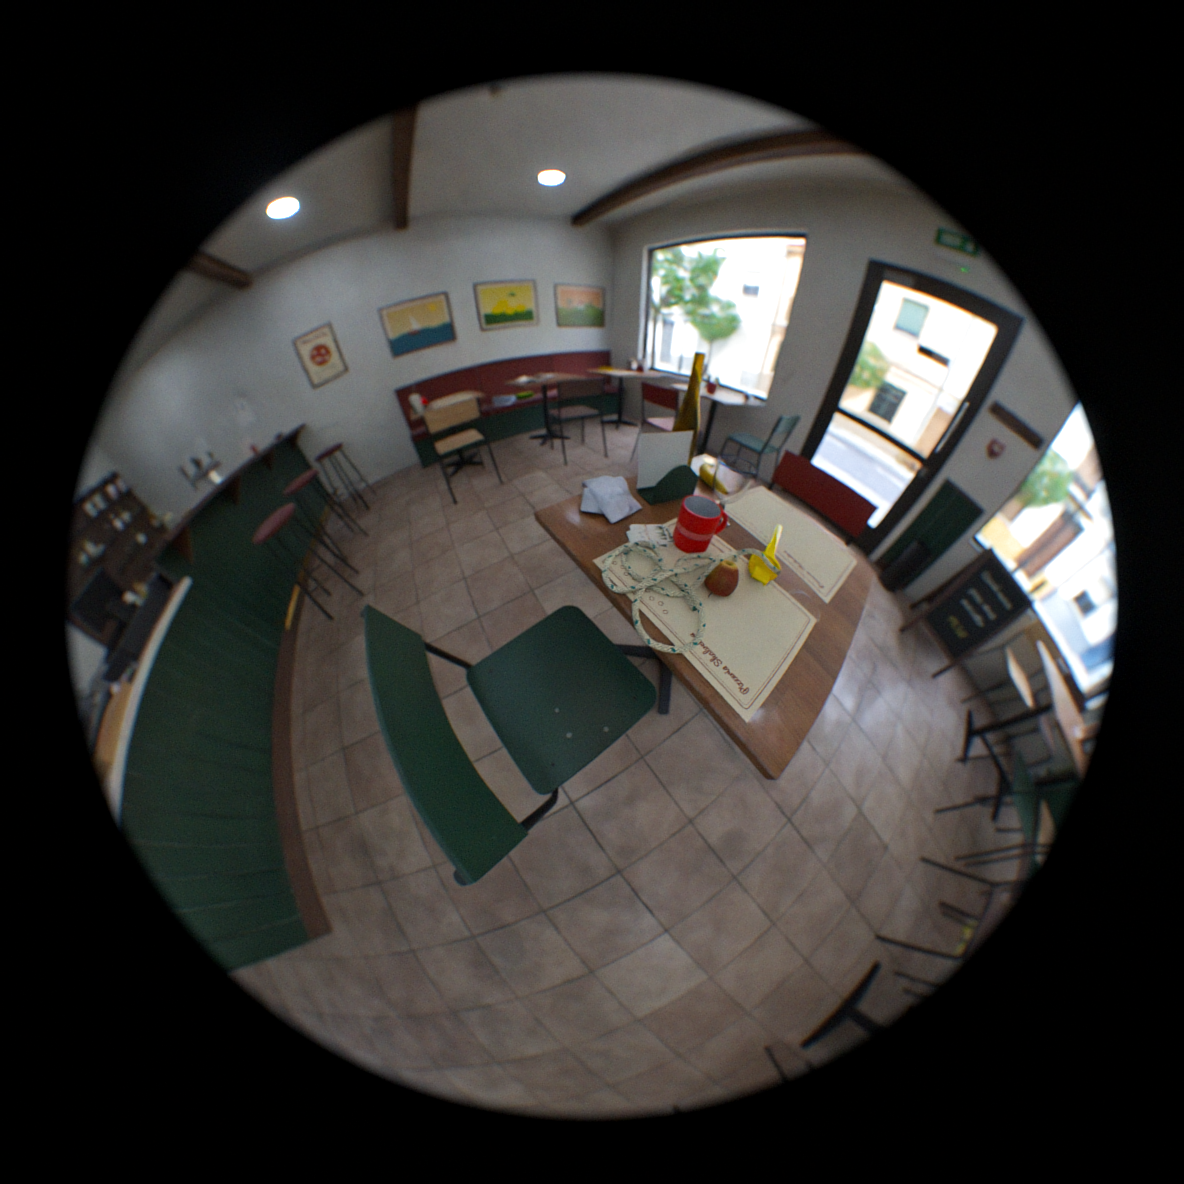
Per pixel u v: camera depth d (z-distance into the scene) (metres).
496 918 0.477
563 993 0.278
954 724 0.625
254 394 0.871
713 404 1.855
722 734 0.907
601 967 0.361
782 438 1.816
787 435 1.593
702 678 0.337
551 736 0.547
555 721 0.568
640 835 0.696
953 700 0.716
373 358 1.525
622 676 0.634
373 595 1.377
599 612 1.284
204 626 0.448
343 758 0.781
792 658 0.343
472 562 1.517
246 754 0.458
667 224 1.000
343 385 1.518
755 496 0.631
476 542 1.630
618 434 2.819
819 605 0.403
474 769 0.345
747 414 1.980
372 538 1.755
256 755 0.509
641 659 1.129
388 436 2.256
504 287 1.630
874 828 0.500
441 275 1.223
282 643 0.997
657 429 2.989
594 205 0.876
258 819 0.338
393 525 1.839
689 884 0.558
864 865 0.410
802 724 0.280
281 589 1.125
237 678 0.578
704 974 0.295
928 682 0.848
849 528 0.722
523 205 0.813
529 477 2.149
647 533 0.504
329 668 1.055
